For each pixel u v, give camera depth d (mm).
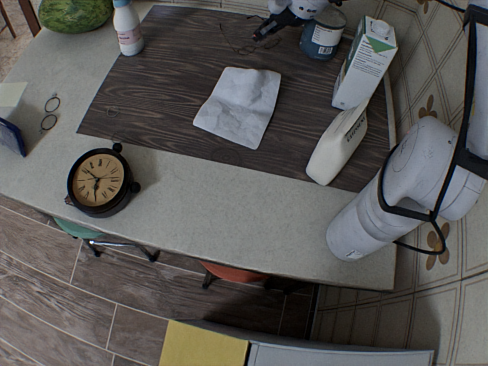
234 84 646
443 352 346
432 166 258
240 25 780
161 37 748
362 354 343
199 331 422
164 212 557
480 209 367
